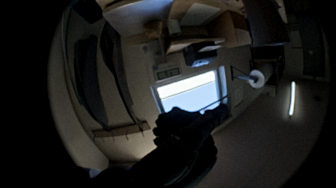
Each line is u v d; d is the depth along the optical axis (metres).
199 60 0.471
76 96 0.232
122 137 0.494
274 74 1.263
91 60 0.298
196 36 0.717
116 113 0.484
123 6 0.159
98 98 0.344
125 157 0.476
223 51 0.860
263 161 0.281
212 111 0.063
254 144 0.542
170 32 0.499
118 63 0.429
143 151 0.582
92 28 0.295
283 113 0.649
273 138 0.447
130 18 0.249
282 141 0.317
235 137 0.770
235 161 0.456
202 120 0.053
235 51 0.948
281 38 0.152
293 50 1.101
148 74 0.589
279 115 0.677
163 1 0.228
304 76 0.816
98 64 0.394
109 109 0.454
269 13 0.155
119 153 0.448
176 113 0.073
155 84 0.616
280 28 0.144
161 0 0.218
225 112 0.069
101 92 0.420
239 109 1.113
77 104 0.245
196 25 0.665
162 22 0.403
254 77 0.679
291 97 0.773
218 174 0.374
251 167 0.299
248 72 1.120
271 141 0.432
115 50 0.387
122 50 0.484
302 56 0.799
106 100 0.443
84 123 0.269
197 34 0.698
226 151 0.623
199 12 0.442
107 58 0.358
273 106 0.919
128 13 0.211
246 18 0.524
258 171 0.211
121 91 0.426
